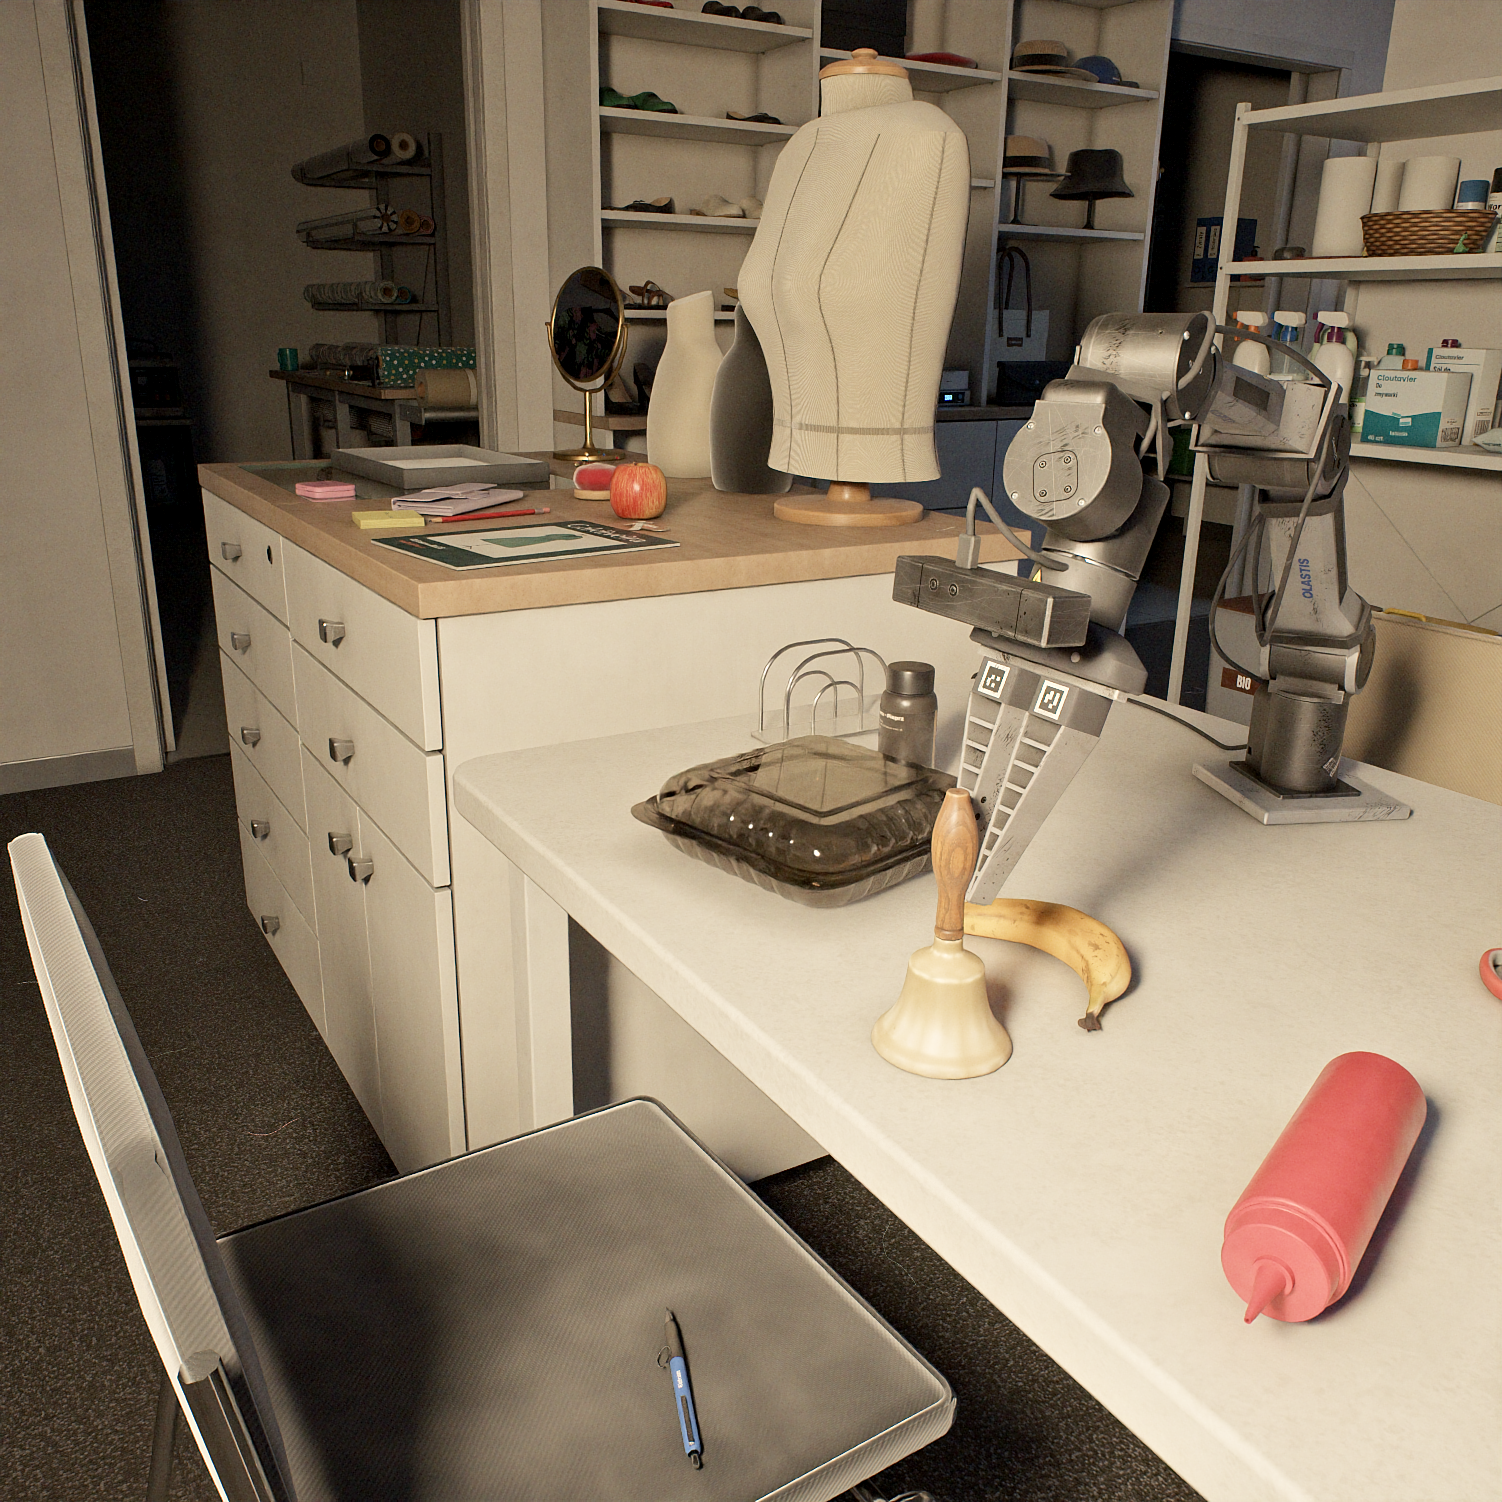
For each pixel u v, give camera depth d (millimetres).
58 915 761
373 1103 1792
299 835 1960
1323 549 1042
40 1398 1460
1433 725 1565
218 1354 565
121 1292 1619
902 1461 1397
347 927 1770
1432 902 988
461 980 1426
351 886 1713
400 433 4700
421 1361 919
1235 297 7113
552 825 1109
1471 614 3136
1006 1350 1551
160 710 3544
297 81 7278
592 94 3265
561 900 1038
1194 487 3159
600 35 3522
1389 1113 636
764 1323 957
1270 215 6908
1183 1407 528
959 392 4133
